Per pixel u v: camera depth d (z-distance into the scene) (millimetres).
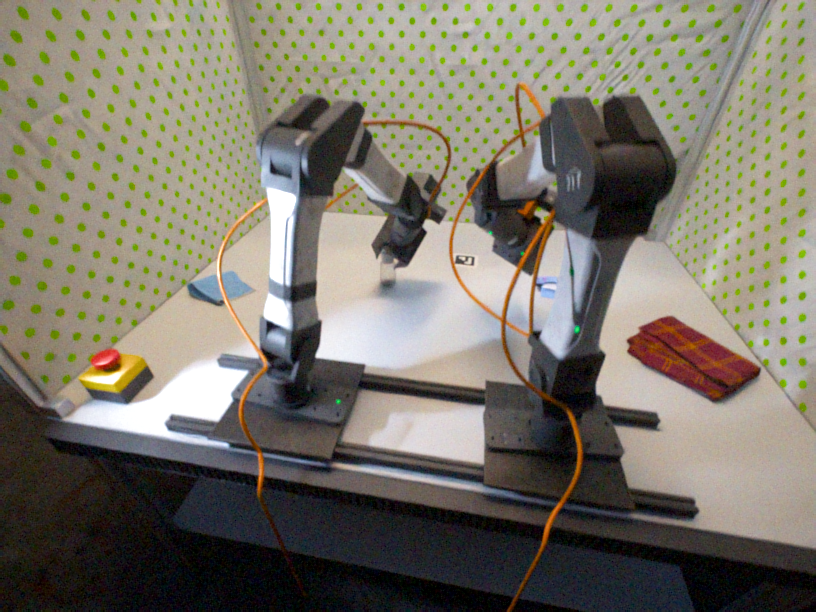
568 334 461
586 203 368
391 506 554
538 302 909
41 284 629
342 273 1006
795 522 508
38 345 635
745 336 798
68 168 650
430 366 735
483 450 590
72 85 642
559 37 941
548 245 1146
